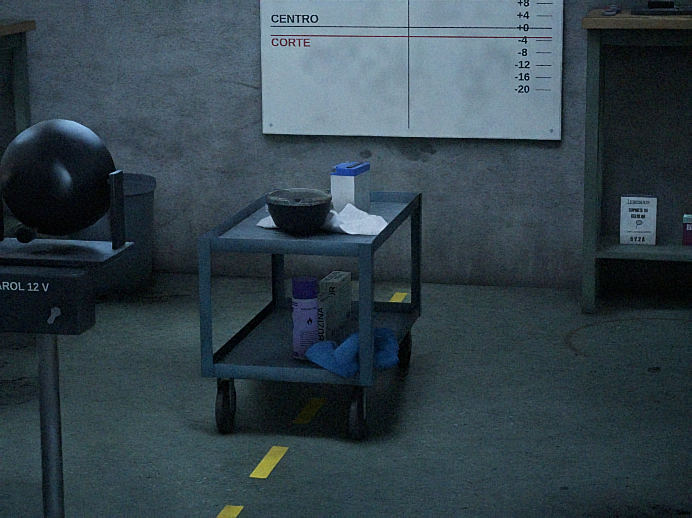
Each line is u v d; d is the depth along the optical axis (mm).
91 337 4945
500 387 4402
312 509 3534
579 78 5352
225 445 3954
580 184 5422
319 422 4121
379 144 5536
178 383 4465
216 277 5717
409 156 5523
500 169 5468
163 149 5699
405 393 4356
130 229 5446
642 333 4934
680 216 5376
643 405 4236
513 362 4638
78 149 2450
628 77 5319
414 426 4083
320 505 3557
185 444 3964
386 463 3818
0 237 2544
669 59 5280
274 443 3965
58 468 2524
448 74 5416
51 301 2380
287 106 5552
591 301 5159
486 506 3543
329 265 5660
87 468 3803
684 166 5340
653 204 5187
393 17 5415
